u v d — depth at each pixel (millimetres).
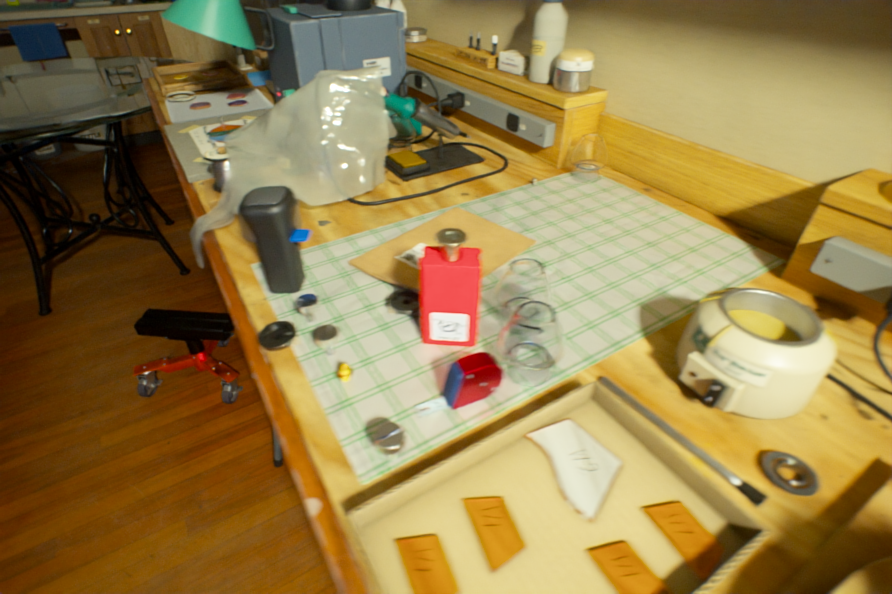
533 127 854
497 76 922
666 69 730
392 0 1279
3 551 1139
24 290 1991
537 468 379
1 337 1756
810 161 604
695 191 736
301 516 1206
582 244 654
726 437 403
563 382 455
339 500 362
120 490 1264
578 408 426
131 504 1232
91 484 1278
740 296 437
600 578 312
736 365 390
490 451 385
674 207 742
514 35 990
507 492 362
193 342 1496
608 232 679
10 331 1782
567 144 844
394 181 828
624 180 824
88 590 1069
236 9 888
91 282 2035
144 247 2262
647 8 725
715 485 342
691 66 696
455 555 325
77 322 1822
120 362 1648
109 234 2365
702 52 676
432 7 1210
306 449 399
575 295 562
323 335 467
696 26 672
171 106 1207
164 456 1347
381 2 1277
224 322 1456
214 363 1516
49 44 2784
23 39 2714
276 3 2421
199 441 1387
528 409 430
